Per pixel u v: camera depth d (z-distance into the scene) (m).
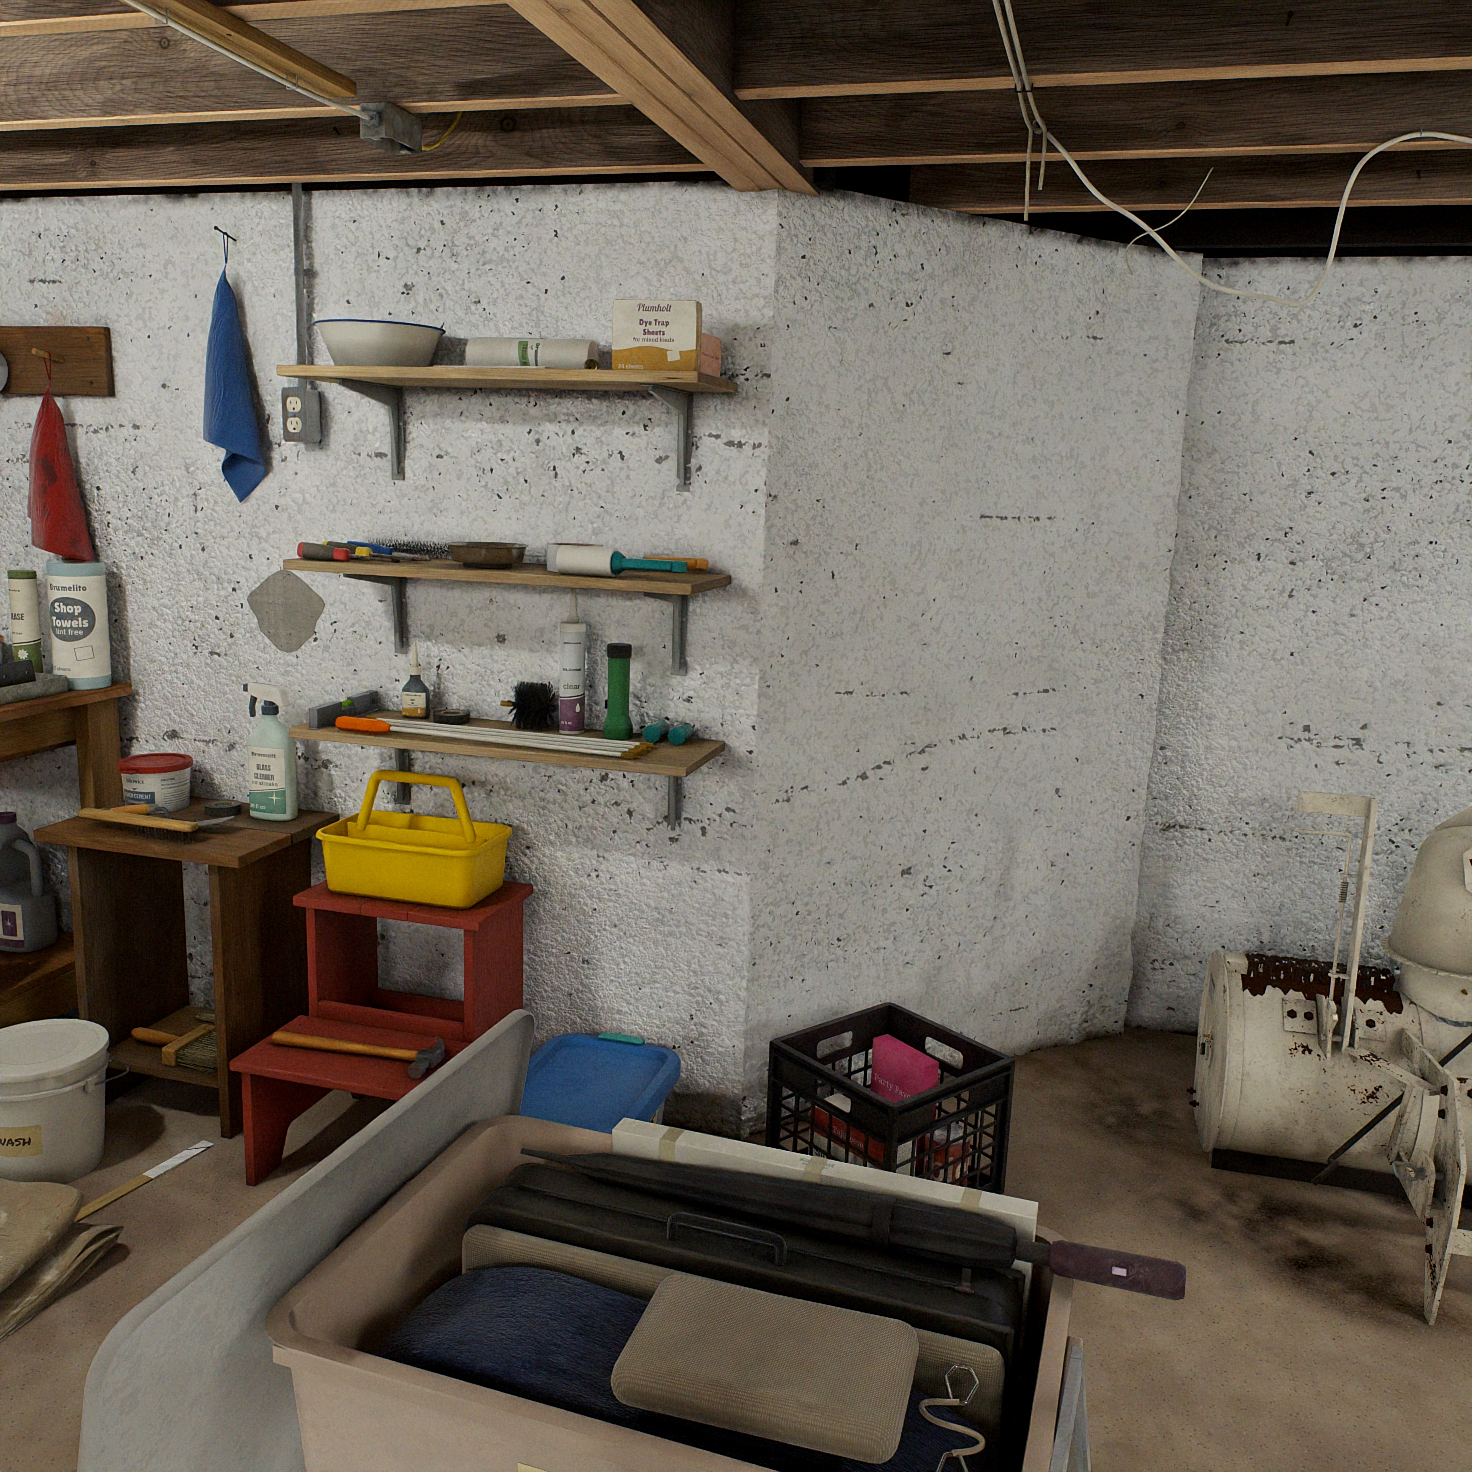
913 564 2.594
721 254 2.322
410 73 1.886
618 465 2.433
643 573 2.367
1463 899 2.374
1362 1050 2.354
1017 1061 3.031
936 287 2.496
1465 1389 1.967
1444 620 2.890
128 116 2.025
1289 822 3.055
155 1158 2.478
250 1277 1.399
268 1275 1.435
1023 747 2.862
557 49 1.821
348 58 1.908
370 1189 1.618
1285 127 1.946
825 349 2.379
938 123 2.080
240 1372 1.435
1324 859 3.046
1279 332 2.872
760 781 2.489
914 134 2.093
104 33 2.009
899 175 2.534
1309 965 2.542
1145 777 3.065
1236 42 1.590
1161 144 1.996
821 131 2.132
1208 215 2.724
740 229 2.304
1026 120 1.865
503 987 2.571
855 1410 1.258
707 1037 2.608
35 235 2.698
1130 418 2.842
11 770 2.970
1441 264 2.764
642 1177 1.675
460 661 2.610
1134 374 2.821
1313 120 1.935
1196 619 3.032
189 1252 2.190
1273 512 2.944
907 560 2.581
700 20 1.615
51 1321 2.004
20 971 2.740
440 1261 1.717
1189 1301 2.157
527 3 1.400
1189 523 2.999
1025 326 2.641
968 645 2.726
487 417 2.500
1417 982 2.456
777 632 2.441
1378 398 2.846
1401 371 2.822
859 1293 1.495
